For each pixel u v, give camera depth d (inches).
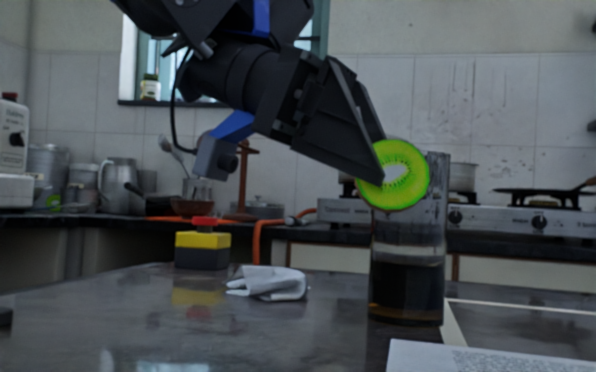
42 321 19.79
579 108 80.22
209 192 87.03
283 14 21.27
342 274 38.64
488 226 62.63
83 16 95.69
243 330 19.69
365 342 18.95
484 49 83.27
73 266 67.24
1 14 91.18
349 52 86.98
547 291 36.58
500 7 83.14
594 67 80.14
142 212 75.76
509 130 81.78
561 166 80.28
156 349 16.68
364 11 86.84
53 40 96.51
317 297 27.91
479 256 59.16
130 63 96.76
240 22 21.33
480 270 59.09
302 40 93.85
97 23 95.16
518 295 33.61
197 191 83.80
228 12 21.25
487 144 82.24
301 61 18.17
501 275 58.69
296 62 18.06
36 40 97.09
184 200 66.07
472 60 83.20
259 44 21.34
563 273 57.63
